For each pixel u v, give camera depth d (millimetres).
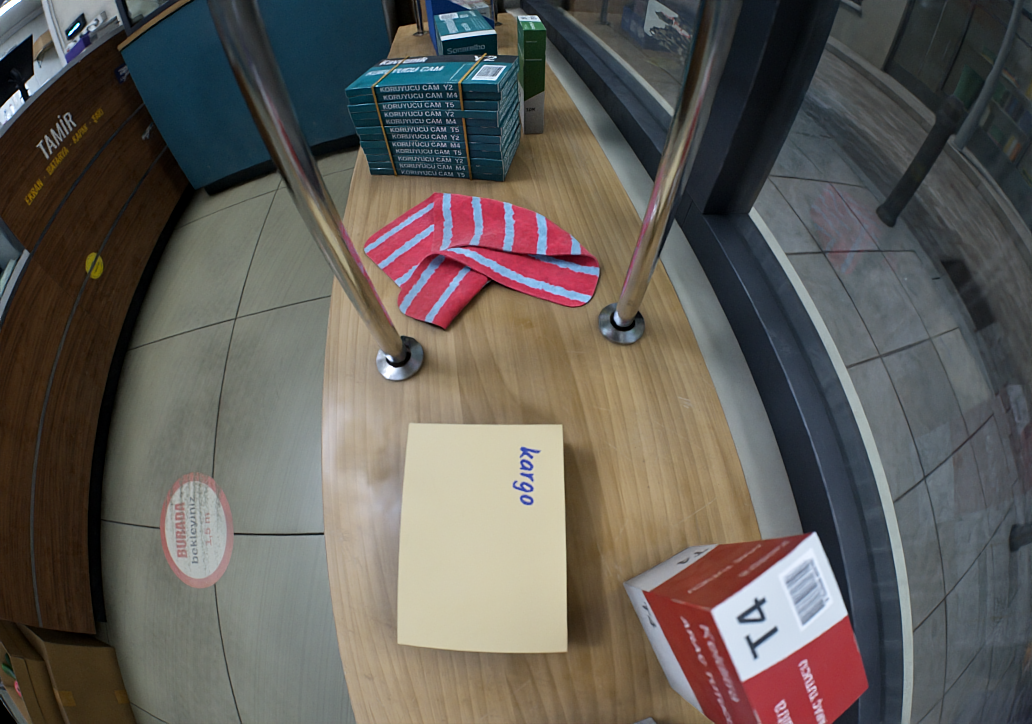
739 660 104
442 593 207
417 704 199
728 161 319
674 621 159
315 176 158
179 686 421
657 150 444
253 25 84
